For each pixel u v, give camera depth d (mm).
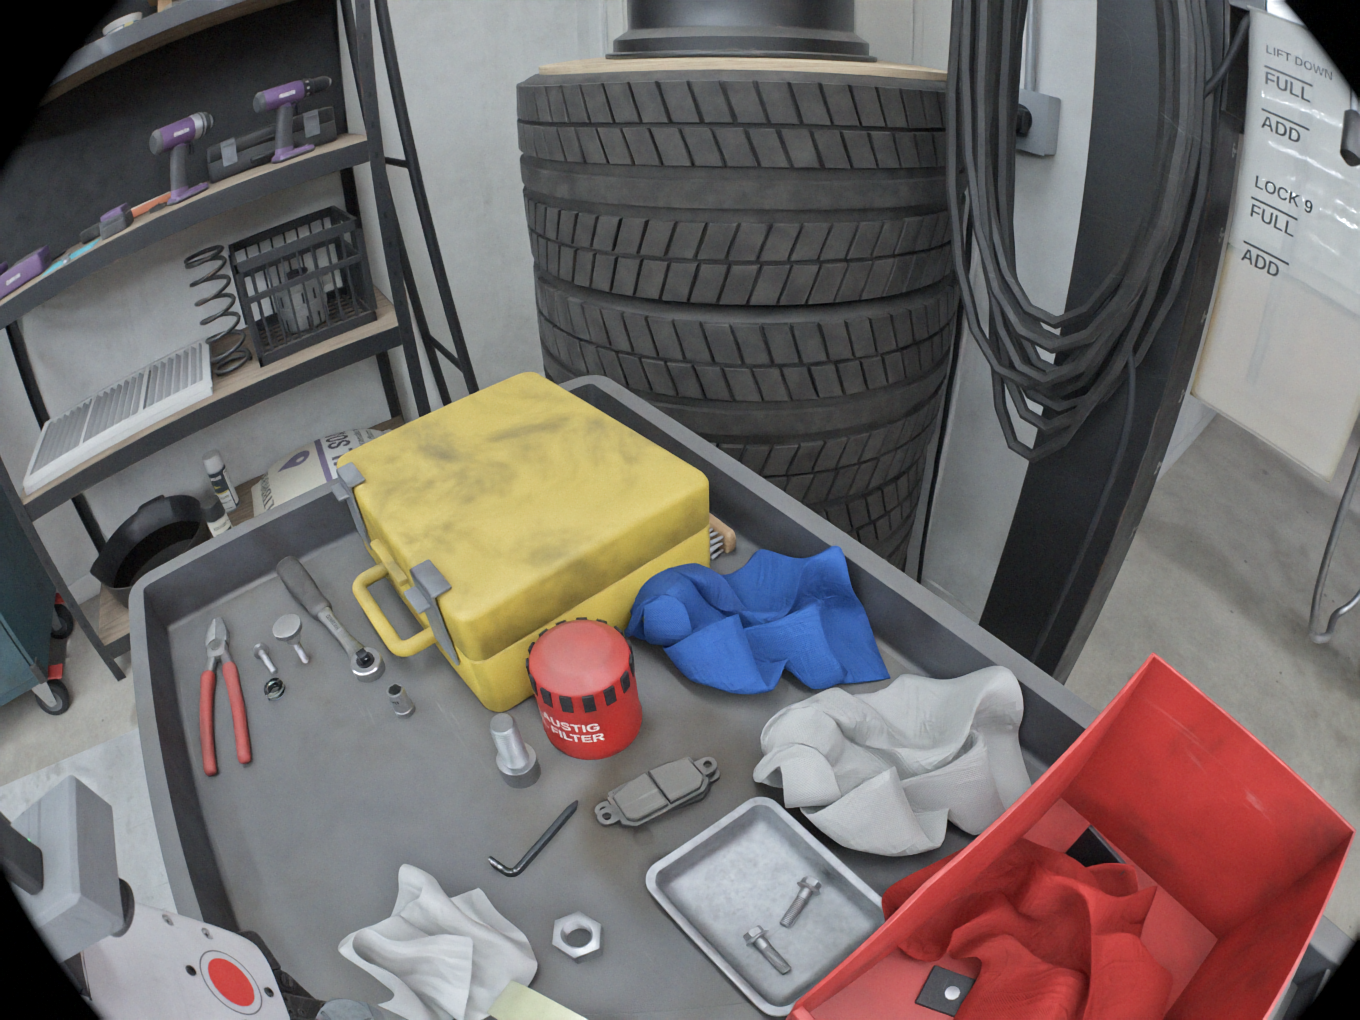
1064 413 793
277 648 592
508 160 1997
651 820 462
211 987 148
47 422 1325
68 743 1251
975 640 514
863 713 495
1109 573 920
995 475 1364
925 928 385
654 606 557
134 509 1724
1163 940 346
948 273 998
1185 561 1770
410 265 1915
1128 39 512
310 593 619
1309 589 1627
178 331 1593
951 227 721
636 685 521
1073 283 739
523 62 1825
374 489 592
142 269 1419
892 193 769
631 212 794
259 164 1346
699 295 832
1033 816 389
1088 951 322
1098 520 777
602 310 893
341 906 401
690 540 607
